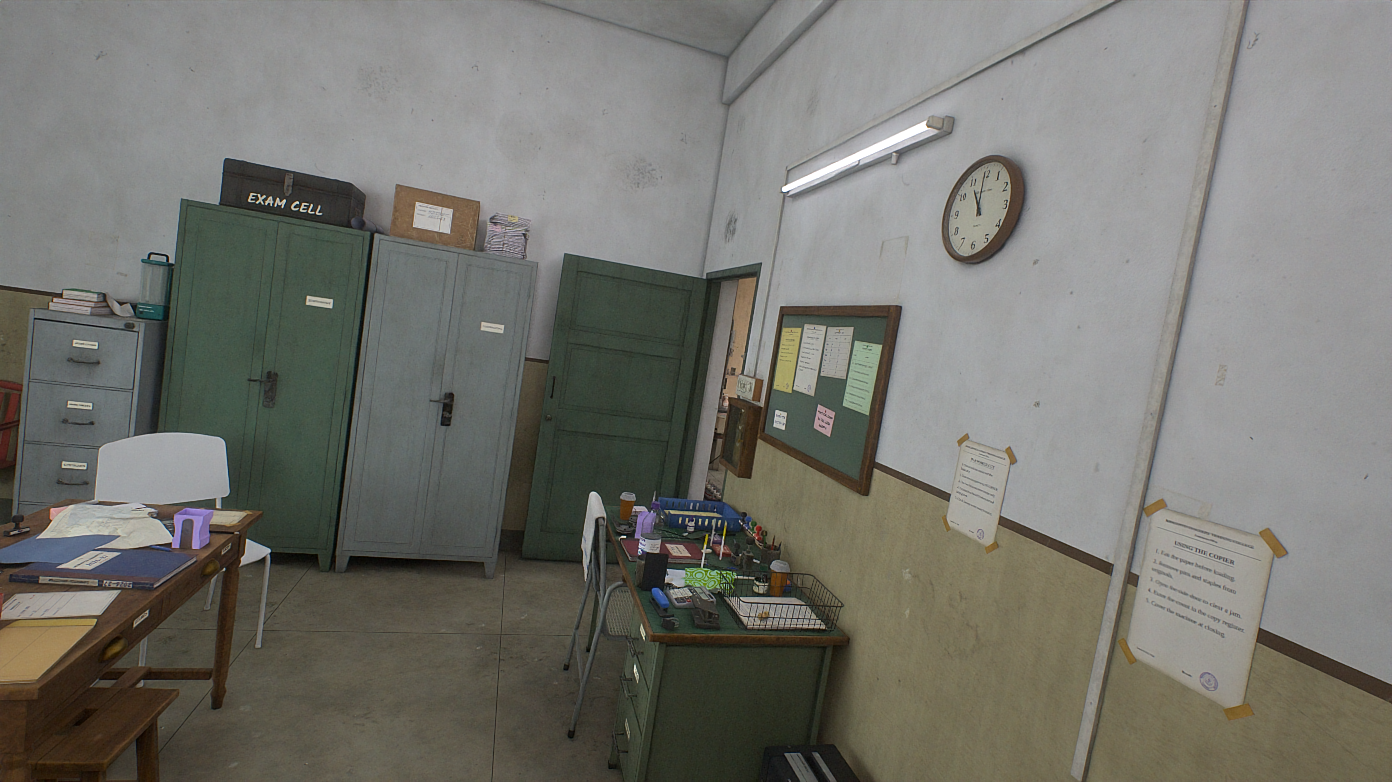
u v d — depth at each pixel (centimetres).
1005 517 159.1
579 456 435.8
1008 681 151.5
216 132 373.5
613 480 443.7
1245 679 105.1
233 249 338.8
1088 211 147.4
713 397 464.7
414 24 395.1
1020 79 174.6
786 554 272.8
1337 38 104.8
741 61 417.0
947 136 202.8
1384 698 89.0
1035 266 160.6
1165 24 134.9
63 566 177.2
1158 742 117.1
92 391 318.9
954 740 165.6
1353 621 93.3
